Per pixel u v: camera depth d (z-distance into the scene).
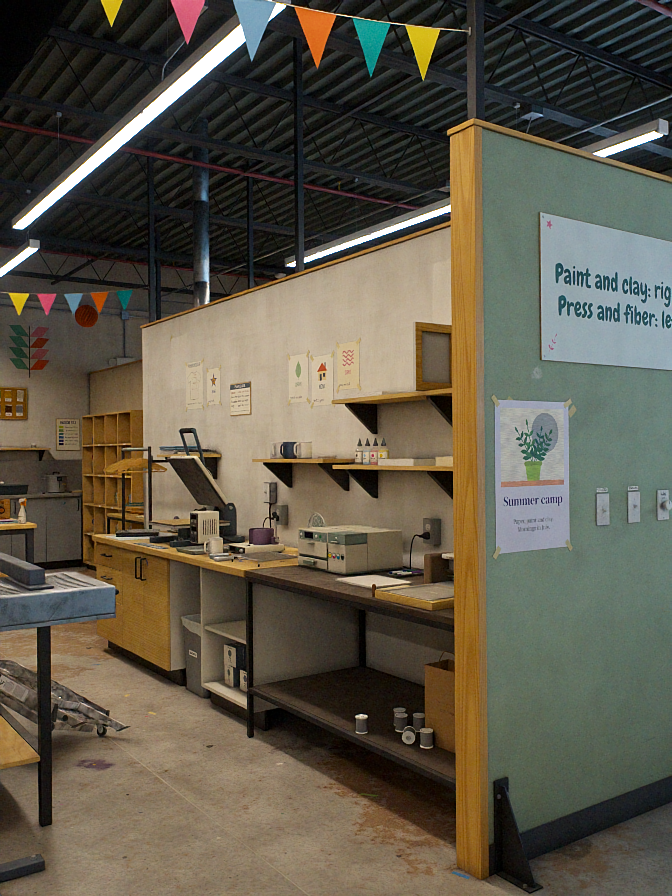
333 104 6.223
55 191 5.076
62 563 10.100
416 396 3.745
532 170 2.823
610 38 5.289
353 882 2.659
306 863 2.785
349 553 3.829
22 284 10.419
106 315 10.930
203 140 5.631
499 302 2.731
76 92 5.987
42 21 3.428
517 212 2.781
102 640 6.152
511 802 2.750
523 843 2.776
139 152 5.920
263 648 4.112
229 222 7.580
